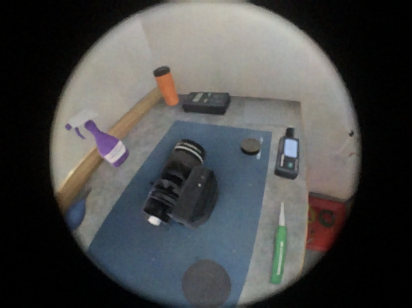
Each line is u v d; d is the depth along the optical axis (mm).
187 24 495
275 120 498
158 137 553
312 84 496
